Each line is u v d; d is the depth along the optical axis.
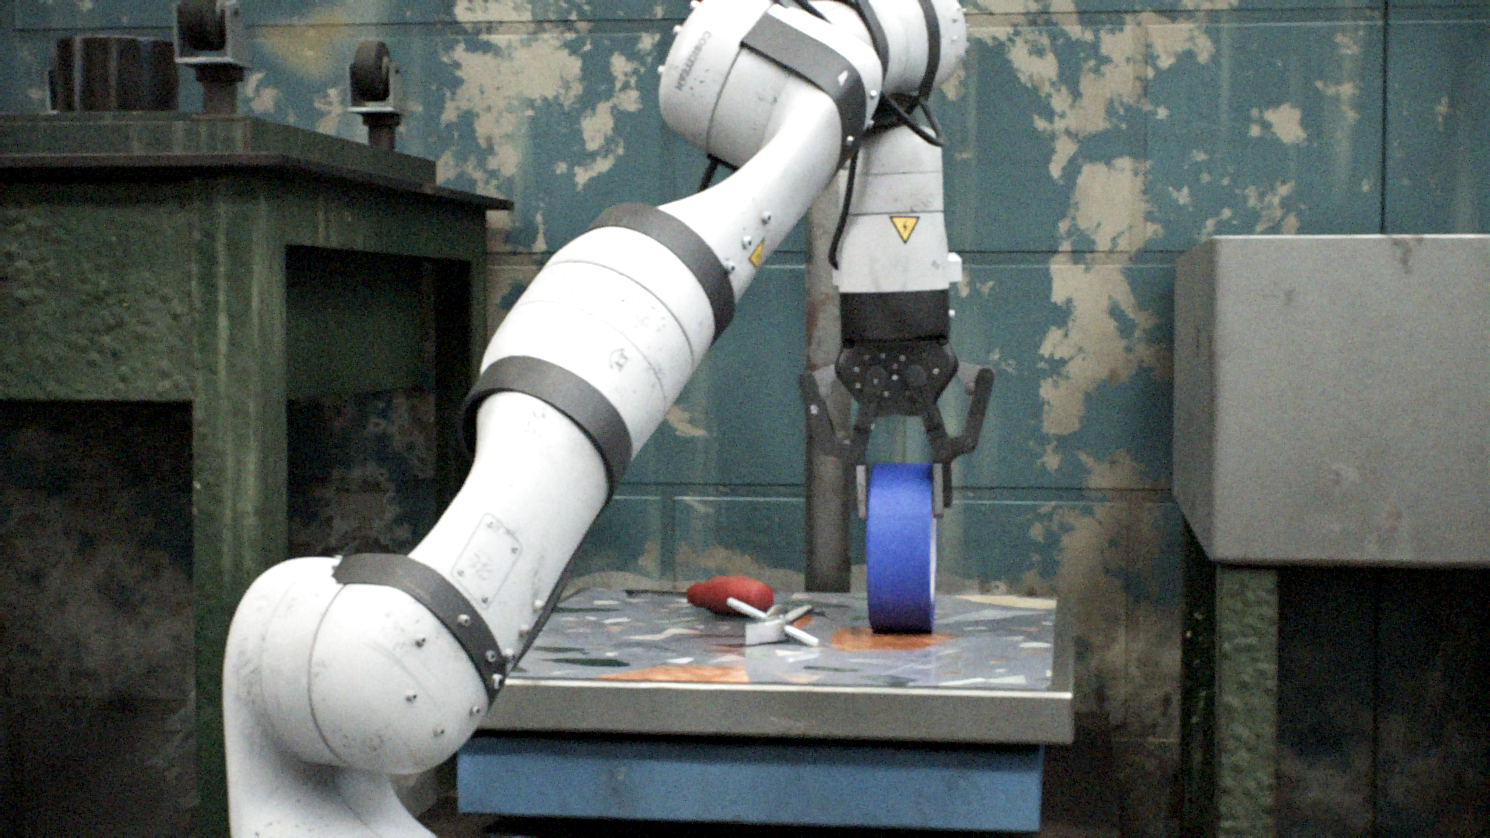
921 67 1.519
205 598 1.459
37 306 1.468
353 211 1.628
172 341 1.457
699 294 1.157
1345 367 1.403
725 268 1.170
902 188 1.554
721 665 1.473
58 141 1.520
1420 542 1.401
